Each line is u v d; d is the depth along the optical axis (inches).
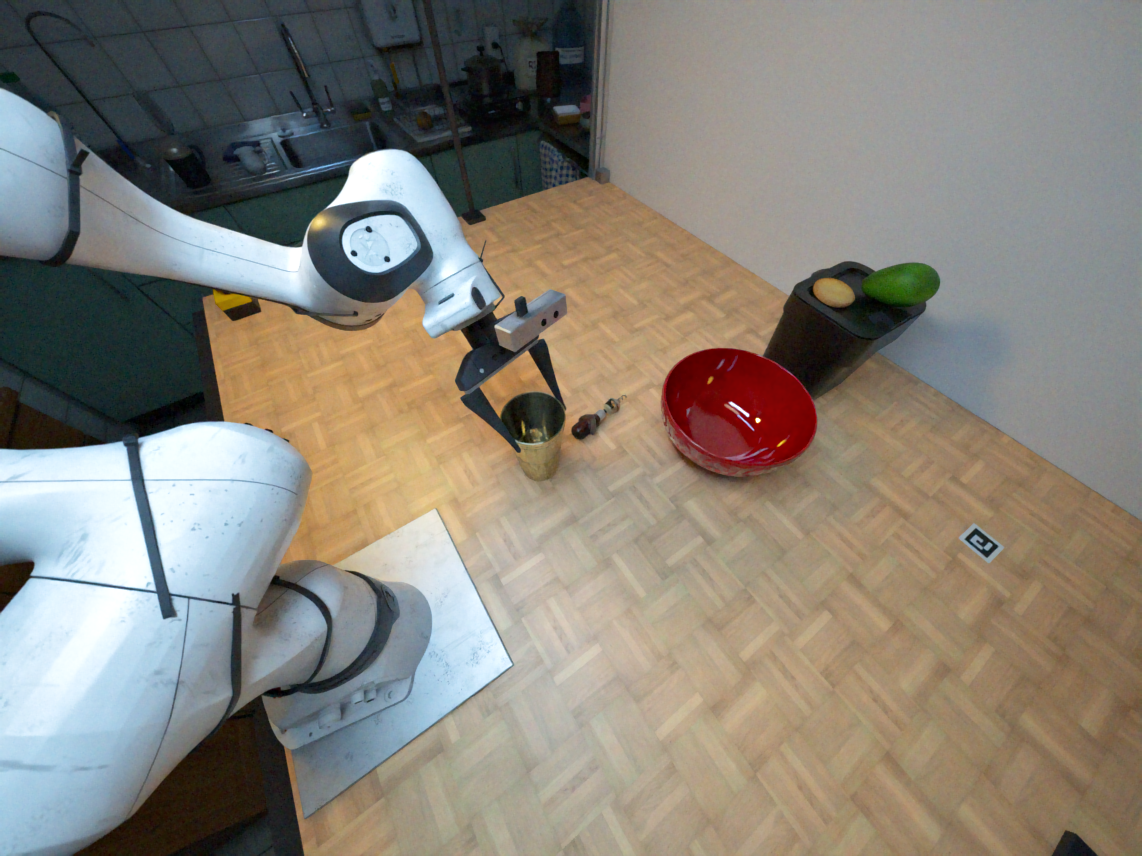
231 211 55.92
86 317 55.49
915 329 29.68
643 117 41.54
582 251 41.71
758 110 31.64
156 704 7.70
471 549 23.44
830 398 30.00
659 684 19.51
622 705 19.03
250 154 54.79
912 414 29.09
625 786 17.34
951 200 24.62
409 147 62.37
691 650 20.36
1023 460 26.79
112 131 54.33
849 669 19.84
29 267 49.03
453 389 30.68
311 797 16.86
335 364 32.30
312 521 24.49
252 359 32.68
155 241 12.41
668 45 35.40
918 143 24.64
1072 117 19.46
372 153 14.02
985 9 20.10
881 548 23.37
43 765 6.50
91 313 55.48
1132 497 24.08
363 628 14.94
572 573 22.62
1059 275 22.31
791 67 28.37
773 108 30.65
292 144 65.57
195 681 8.40
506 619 21.24
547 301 15.44
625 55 39.73
